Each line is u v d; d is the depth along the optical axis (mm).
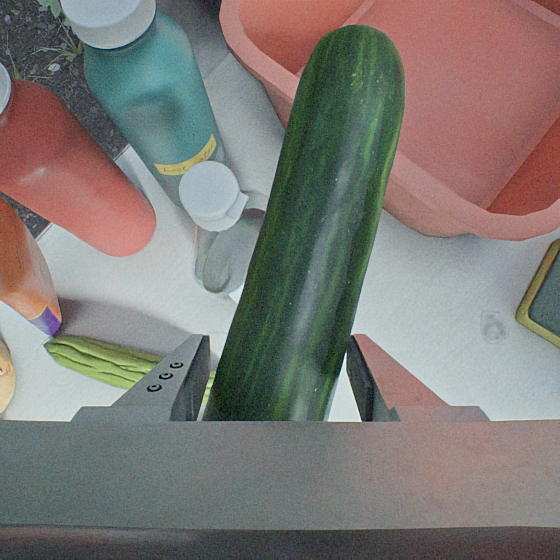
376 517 58
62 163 283
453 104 465
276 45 421
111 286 451
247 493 63
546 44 474
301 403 121
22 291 291
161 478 66
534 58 471
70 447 73
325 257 123
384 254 442
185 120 308
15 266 288
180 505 61
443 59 476
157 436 75
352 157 124
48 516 59
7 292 274
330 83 130
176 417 107
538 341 417
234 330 134
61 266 458
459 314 426
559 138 396
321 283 123
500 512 58
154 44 255
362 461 69
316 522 58
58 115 274
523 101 462
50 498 62
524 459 68
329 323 123
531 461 68
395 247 442
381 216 450
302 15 424
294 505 61
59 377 435
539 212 294
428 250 440
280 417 120
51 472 67
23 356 442
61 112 277
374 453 71
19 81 261
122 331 441
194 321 439
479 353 418
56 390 433
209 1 408
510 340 419
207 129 343
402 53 480
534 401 406
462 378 414
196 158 356
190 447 73
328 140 127
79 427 78
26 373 438
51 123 268
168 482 65
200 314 440
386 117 126
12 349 444
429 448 72
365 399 116
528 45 475
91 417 94
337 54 130
